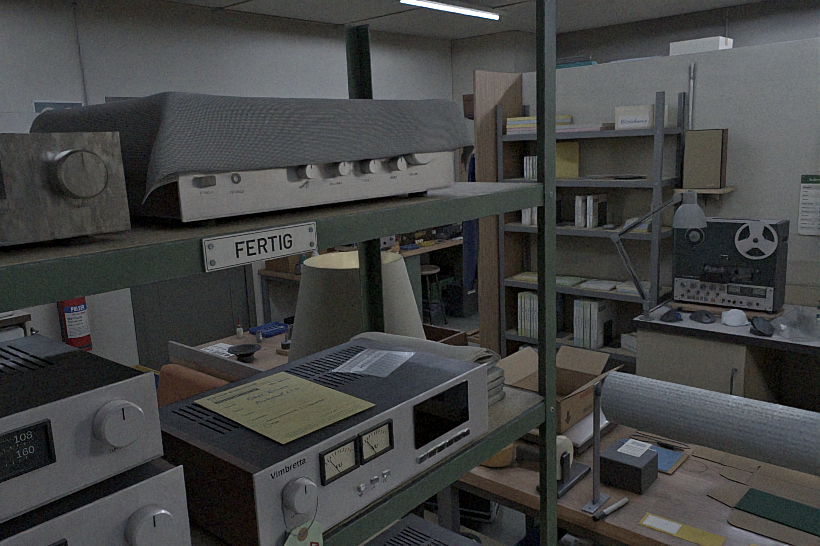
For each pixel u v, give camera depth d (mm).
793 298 3447
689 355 3184
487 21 5892
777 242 3091
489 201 988
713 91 3545
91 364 710
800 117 3309
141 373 674
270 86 5292
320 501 786
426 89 6701
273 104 728
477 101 3941
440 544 1261
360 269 1426
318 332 1645
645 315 3298
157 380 4273
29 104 4020
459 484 1939
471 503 2978
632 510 1658
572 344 4022
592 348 3925
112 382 652
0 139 542
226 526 775
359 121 821
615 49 6462
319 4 4856
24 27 3965
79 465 624
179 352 3019
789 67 3304
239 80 5076
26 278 524
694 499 1697
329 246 758
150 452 677
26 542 583
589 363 2195
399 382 967
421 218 875
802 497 1684
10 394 633
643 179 3640
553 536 1236
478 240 4094
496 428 1078
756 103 3423
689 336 3168
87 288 560
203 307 5025
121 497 641
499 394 1184
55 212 578
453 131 939
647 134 3494
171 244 613
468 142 952
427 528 1314
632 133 3544
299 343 1690
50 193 574
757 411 1371
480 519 3041
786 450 1333
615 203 4003
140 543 638
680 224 3053
